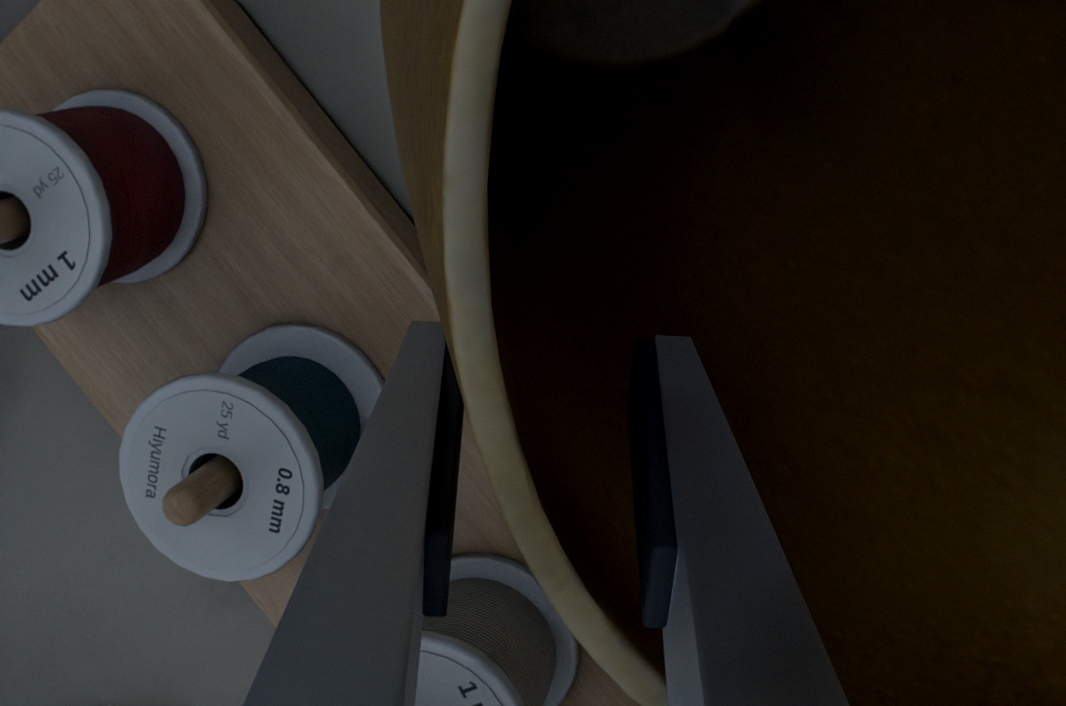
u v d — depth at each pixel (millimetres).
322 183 334
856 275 233
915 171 242
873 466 202
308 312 343
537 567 121
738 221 244
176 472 309
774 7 272
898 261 233
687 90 268
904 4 255
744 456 197
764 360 218
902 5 255
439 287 114
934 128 244
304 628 105
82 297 304
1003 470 201
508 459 116
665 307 221
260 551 309
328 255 338
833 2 265
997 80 240
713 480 125
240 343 345
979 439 205
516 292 190
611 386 193
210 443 305
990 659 173
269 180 337
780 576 114
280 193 337
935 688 166
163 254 344
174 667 403
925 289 228
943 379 215
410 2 123
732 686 103
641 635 134
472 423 114
